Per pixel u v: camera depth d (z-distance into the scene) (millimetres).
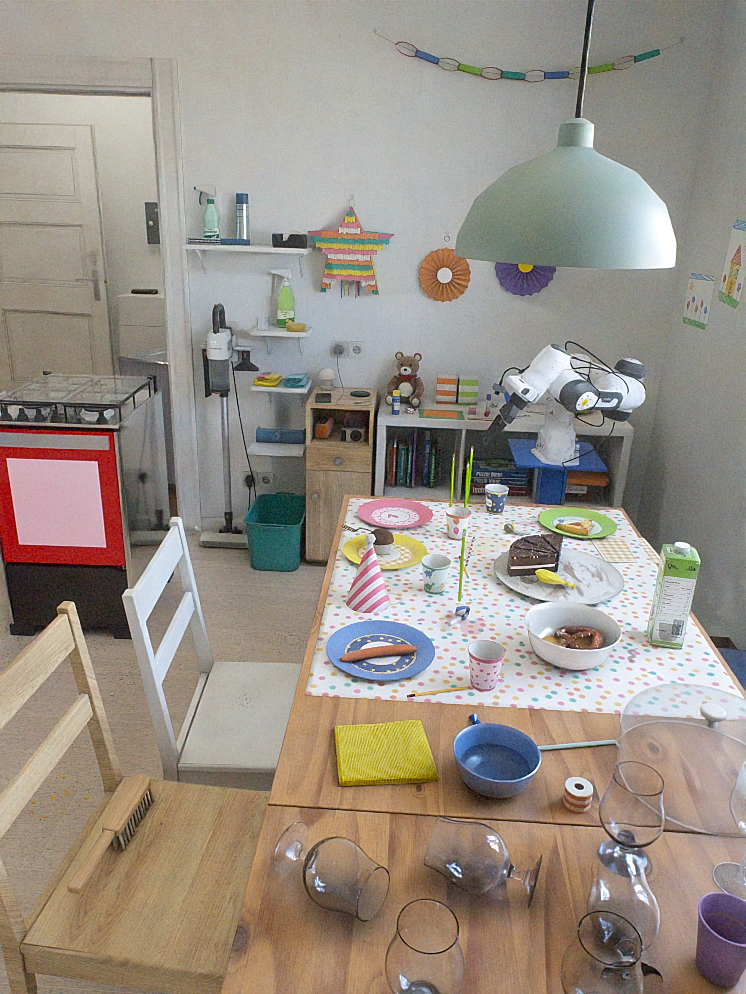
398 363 3531
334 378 3606
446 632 1714
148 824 1550
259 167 3378
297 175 3382
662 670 1601
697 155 3268
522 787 1215
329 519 3551
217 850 1494
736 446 2755
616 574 1984
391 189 3382
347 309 3580
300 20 3166
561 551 2109
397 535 2172
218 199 3435
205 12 3174
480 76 3205
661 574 1643
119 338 5852
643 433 3718
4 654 2895
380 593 1790
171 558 1848
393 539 2071
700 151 3254
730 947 915
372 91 3247
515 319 3555
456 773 1293
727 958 925
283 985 936
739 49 2904
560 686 1536
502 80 3206
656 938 1013
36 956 1309
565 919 1035
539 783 1277
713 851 1153
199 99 3293
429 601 1845
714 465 2942
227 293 3583
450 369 3656
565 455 2902
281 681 2022
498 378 3659
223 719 1868
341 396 3524
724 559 2809
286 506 3872
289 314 3527
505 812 1213
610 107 3220
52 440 2705
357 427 3610
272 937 996
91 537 2863
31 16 3214
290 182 3394
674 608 1646
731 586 2738
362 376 3691
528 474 3499
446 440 3784
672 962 981
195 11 3175
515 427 3343
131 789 1558
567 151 1262
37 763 1390
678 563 1608
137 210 5509
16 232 5511
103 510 2822
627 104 3213
